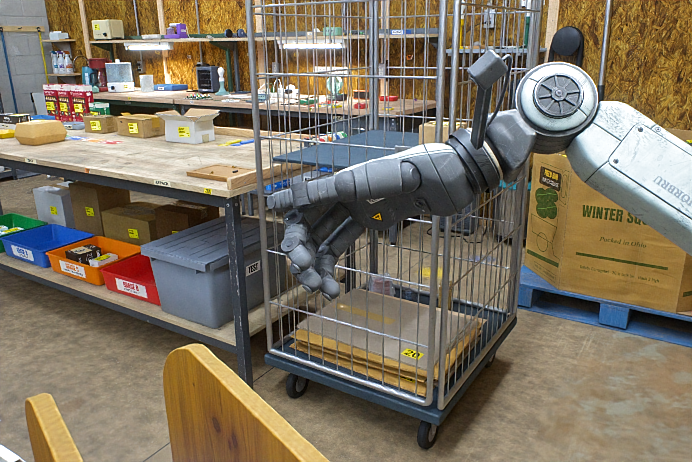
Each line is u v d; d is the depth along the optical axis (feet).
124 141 9.736
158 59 18.832
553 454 6.402
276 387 7.726
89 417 7.178
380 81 14.690
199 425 1.339
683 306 8.533
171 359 1.410
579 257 9.088
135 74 19.633
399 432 6.804
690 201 1.592
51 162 8.191
